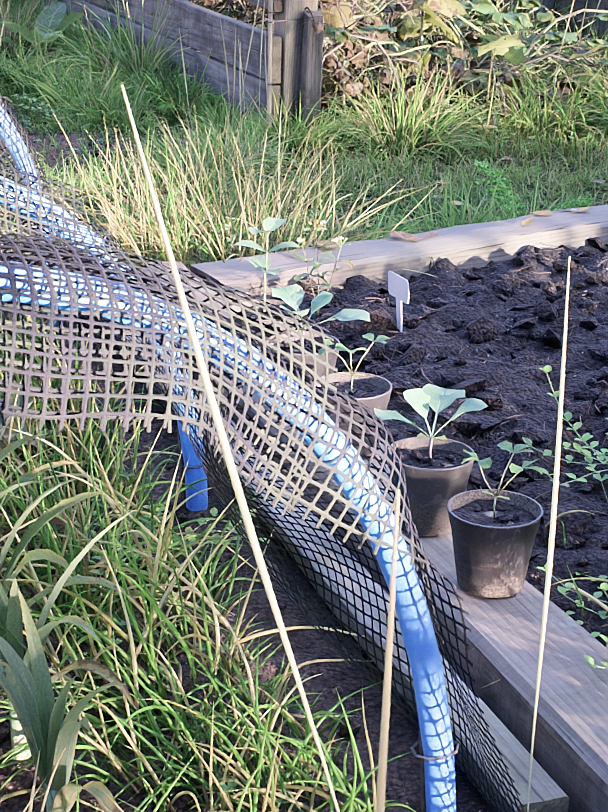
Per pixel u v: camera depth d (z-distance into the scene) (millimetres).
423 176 4043
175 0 5008
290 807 1345
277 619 875
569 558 1796
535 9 5650
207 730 1413
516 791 1241
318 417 1144
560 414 1067
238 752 1471
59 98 4755
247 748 1338
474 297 2681
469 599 1636
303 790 1377
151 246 3004
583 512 1876
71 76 4952
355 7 5026
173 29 5054
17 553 1543
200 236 2987
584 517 1870
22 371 1002
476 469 2009
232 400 1067
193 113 4493
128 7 4899
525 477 2023
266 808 1380
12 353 1000
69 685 1273
